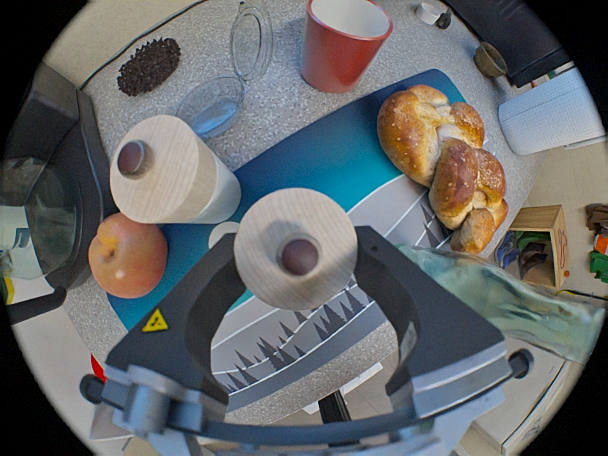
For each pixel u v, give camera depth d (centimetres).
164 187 8.9
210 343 7.9
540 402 50.9
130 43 18.2
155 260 15.4
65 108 11.6
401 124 17.5
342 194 22.0
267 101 21.5
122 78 17.3
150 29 19.0
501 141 26.0
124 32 16.4
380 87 23.1
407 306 7.4
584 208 69.7
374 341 23.0
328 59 16.3
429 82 23.6
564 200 87.8
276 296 9.6
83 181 15.1
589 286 72.9
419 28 24.2
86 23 9.6
